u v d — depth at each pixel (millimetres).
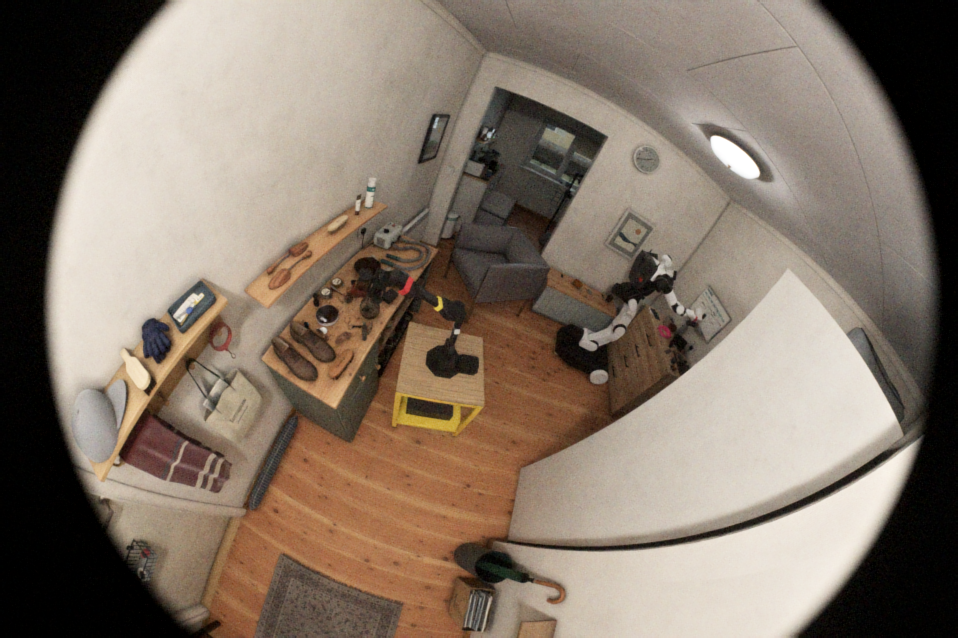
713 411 584
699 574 230
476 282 2368
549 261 3042
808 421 244
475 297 2356
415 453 1567
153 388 211
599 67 1013
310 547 794
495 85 1864
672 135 1535
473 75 1791
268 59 292
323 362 1050
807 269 921
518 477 1683
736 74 304
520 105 3974
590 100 1790
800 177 434
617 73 963
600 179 2298
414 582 890
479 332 2574
